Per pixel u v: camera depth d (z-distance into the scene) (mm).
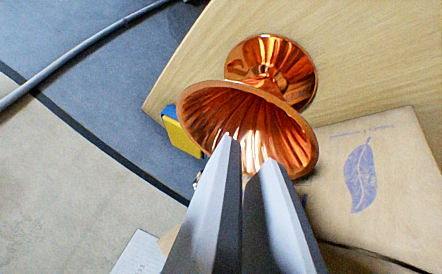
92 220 302
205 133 163
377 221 80
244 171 163
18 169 240
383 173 93
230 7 120
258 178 64
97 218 309
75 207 288
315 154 89
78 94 320
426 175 74
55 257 250
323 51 112
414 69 86
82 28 334
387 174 90
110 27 361
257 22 120
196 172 466
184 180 441
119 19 390
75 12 325
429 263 59
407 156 86
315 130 172
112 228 322
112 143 351
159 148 414
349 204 100
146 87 416
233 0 114
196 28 150
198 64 189
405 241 66
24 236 230
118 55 382
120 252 321
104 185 328
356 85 117
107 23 371
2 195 222
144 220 365
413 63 84
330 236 97
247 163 163
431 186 70
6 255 215
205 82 87
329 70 121
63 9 310
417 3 68
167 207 402
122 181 351
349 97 128
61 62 293
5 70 243
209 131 163
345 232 91
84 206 298
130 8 413
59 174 281
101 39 360
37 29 278
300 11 98
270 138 151
